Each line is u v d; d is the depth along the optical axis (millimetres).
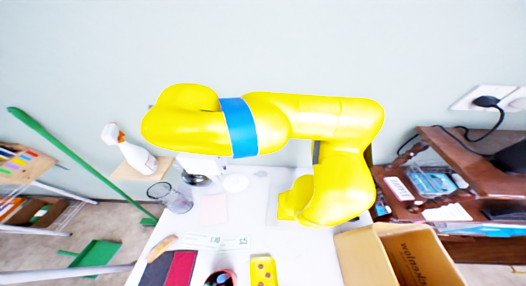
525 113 479
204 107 208
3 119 588
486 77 393
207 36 340
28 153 741
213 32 334
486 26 309
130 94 474
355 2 287
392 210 580
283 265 521
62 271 394
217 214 625
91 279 1117
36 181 1083
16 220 1186
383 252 346
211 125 169
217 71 405
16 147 719
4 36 355
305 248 558
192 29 331
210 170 300
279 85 431
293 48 354
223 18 314
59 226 1235
